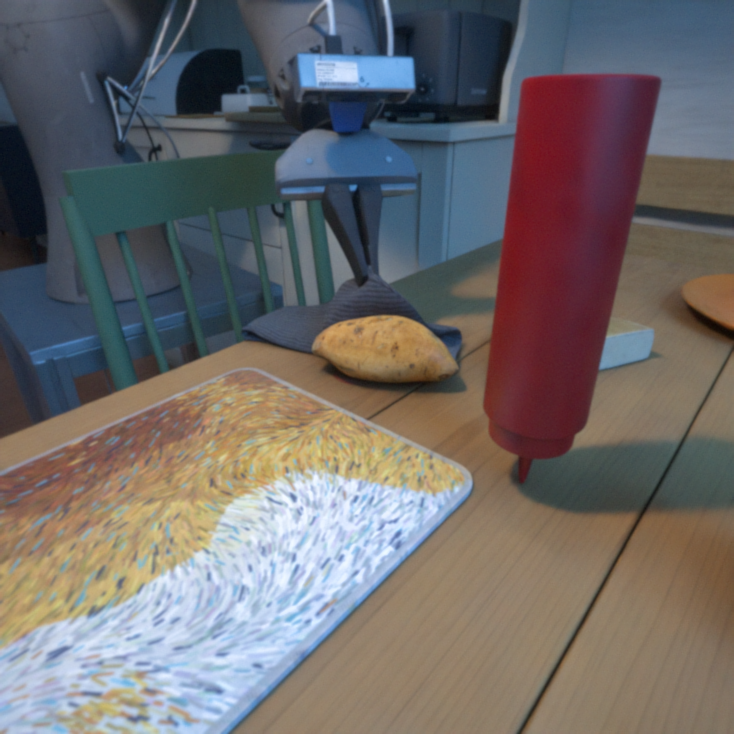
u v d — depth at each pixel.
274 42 0.442
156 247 0.852
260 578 0.242
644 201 1.090
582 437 0.345
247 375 0.417
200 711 0.190
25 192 2.965
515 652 0.213
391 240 1.079
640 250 1.130
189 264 0.949
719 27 0.949
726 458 0.324
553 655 0.211
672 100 1.037
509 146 1.068
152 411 0.371
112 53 0.729
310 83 0.373
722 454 0.327
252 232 0.805
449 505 0.284
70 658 0.208
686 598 0.234
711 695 0.196
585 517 0.280
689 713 0.191
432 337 0.389
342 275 1.212
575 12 1.091
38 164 0.762
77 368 0.715
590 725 0.188
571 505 0.288
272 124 1.155
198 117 1.383
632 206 0.218
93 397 1.862
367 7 0.454
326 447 0.332
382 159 0.440
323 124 0.433
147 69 0.813
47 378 0.691
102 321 0.661
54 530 0.270
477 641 0.217
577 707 0.193
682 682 0.201
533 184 0.216
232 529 0.270
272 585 0.239
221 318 0.836
